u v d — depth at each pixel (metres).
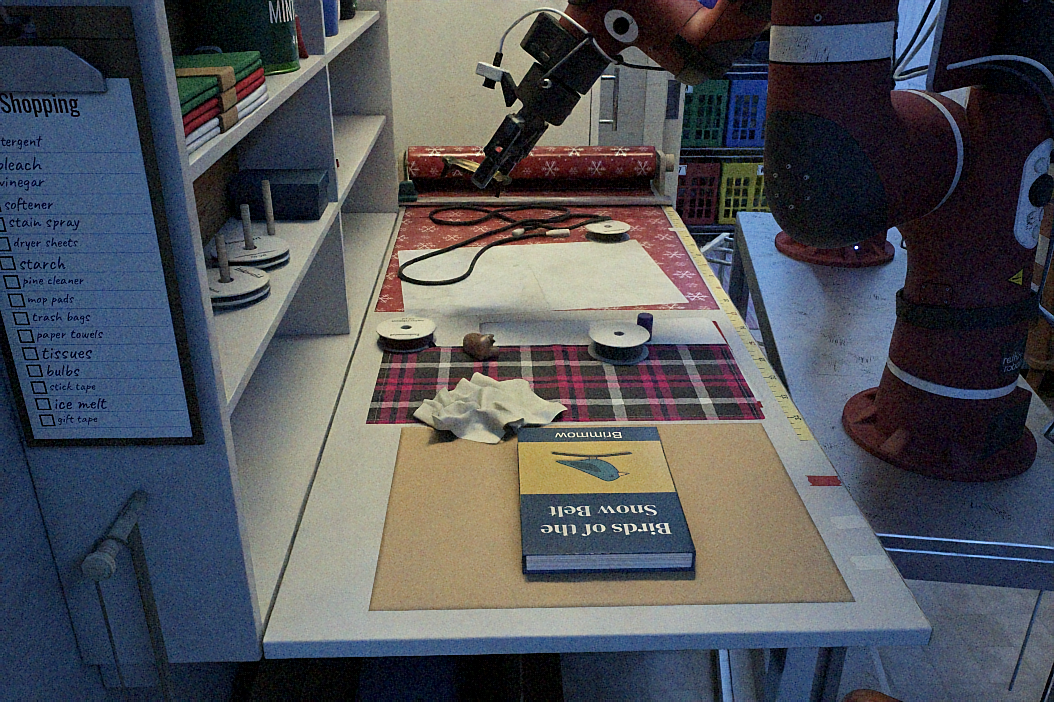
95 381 0.596
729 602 0.760
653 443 0.947
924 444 1.002
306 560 0.805
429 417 1.022
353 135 1.514
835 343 1.288
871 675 1.557
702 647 0.734
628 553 0.784
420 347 1.195
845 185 0.820
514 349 1.198
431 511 0.873
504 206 1.795
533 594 0.767
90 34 0.505
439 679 1.263
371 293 1.380
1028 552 0.877
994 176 0.895
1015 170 0.887
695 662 1.922
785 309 1.399
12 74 0.507
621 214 1.753
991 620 2.045
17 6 0.497
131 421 0.610
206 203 1.010
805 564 0.806
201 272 0.585
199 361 0.604
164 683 0.688
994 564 0.890
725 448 0.981
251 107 0.757
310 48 1.079
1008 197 0.897
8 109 0.520
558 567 0.792
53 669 0.671
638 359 1.169
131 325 0.580
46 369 0.591
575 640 0.726
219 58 0.772
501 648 0.726
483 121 2.005
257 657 0.719
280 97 0.854
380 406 1.057
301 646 0.718
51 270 0.562
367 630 0.727
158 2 0.514
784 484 0.919
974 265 0.934
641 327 1.202
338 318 1.231
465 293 1.378
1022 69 0.852
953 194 0.923
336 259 1.195
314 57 1.060
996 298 0.934
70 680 0.698
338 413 1.044
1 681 0.601
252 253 0.934
